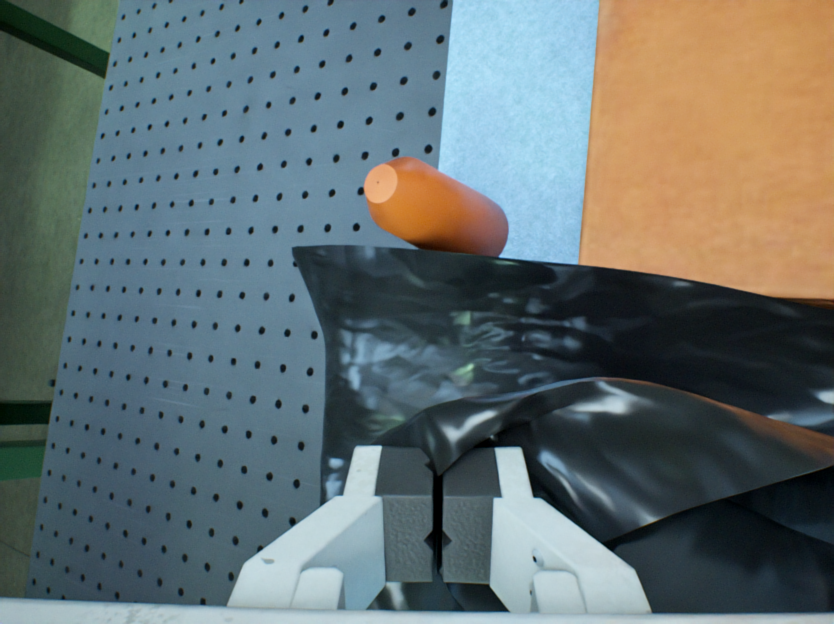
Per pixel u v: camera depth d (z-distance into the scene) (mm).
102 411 527
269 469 420
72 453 542
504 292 280
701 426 100
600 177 274
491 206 333
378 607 149
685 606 122
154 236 523
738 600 124
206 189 496
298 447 410
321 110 442
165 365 492
